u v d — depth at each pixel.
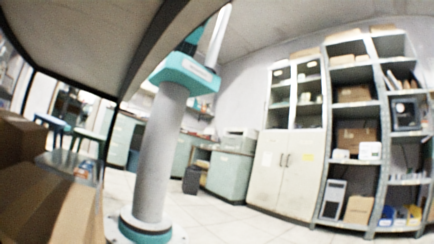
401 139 0.737
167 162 0.676
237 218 1.236
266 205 1.406
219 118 3.216
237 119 2.808
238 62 3.313
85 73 0.497
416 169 0.513
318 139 1.235
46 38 0.218
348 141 1.215
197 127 3.306
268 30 2.348
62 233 0.090
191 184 1.708
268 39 2.567
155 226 0.570
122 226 0.509
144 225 0.542
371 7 1.016
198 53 3.377
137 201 0.590
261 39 2.617
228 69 3.524
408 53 0.733
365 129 1.093
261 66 2.735
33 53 0.287
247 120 2.618
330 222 0.889
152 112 0.696
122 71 0.439
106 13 0.187
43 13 0.120
